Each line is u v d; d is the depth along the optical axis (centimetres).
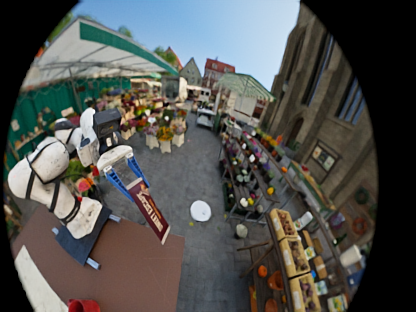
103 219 42.9
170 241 46.9
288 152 597.4
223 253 125.8
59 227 31.9
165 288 33.1
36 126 126.2
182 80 922.6
